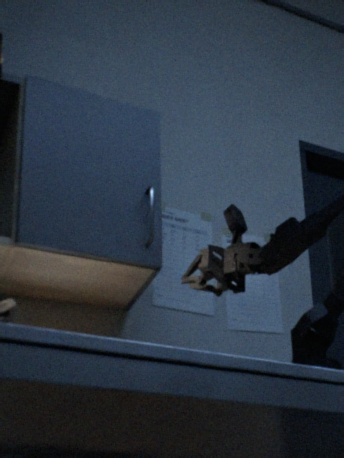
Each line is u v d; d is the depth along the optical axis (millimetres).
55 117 2081
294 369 1149
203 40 2849
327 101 3106
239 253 1605
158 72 2684
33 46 2444
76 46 2533
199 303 2460
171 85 2696
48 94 2093
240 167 2743
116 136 2167
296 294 2691
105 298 2226
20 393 1067
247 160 2772
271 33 3060
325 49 3205
